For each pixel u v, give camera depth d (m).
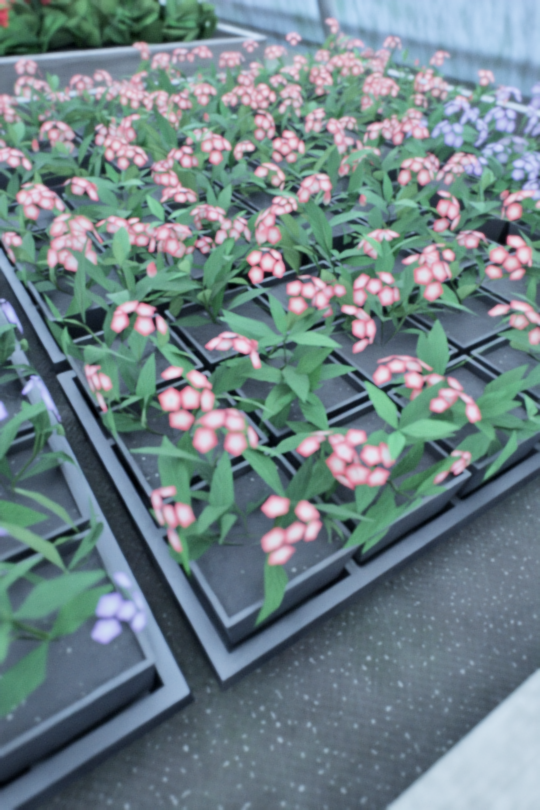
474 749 0.189
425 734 0.297
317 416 0.331
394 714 0.305
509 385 0.332
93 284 0.474
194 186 0.602
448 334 0.451
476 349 0.423
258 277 0.381
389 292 0.351
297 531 0.216
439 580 0.367
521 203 0.583
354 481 0.263
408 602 0.355
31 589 0.274
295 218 0.622
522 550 0.386
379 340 0.443
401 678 0.319
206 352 0.427
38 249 0.537
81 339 0.424
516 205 0.456
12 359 0.403
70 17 1.289
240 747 0.291
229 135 0.666
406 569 0.373
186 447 0.327
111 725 0.253
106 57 1.256
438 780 0.181
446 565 0.376
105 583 0.277
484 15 1.312
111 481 0.371
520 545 0.389
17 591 0.273
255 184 0.680
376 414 0.376
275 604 0.255
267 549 0.212
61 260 0.409
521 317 0.357
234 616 0.257
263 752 0.290
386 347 0.436
